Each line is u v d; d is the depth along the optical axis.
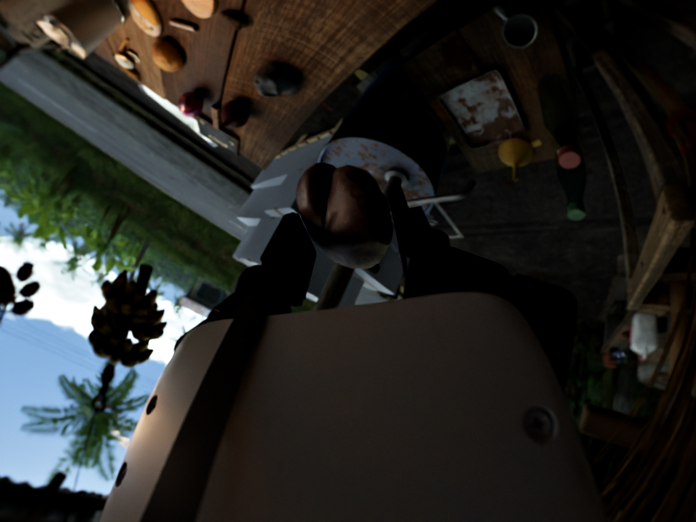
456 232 1.935
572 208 0.272
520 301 0.051
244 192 3.121
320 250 1.408
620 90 0.160
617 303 1.381
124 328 0.438
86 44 0.184
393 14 0.169
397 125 0.467
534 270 1.810
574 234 1.169
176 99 0.436
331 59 0.251
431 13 0.572
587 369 2.304
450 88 0.386
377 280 1.671
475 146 0.489
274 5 0.189
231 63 0.298
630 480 0.070
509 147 0.425
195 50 0.280
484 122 0.421
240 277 0.087
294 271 0.103
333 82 0.288
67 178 5.418
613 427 0.155
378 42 0.207
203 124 0.501
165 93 0.427
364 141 0.477
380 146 0.472
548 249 1.457
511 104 0.349
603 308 1.652
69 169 5.675
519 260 1.806
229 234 8.068
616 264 1.111
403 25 0.177
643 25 0.252
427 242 0.072
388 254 1.737
